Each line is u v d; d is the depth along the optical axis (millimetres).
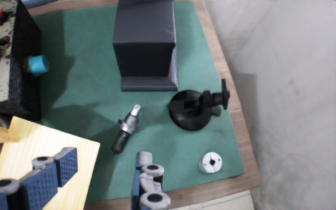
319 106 585
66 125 314
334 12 475
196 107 322
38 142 220
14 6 280
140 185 109
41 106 320
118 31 257
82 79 349
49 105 323
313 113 614
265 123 915
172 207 290
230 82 387
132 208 96
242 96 1111
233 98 374
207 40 422
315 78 588
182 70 379
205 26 438
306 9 571
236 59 1118
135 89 342
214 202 1064
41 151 220
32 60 278
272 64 807
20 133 215
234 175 315
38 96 318
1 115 242
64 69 352
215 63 400
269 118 879
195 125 330
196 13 445
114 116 330
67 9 416
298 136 698
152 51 274
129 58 287
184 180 304
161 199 91
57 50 366
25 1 388
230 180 315
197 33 420
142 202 88
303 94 652
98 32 393
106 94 343
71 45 374
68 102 329
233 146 334
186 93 348
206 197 301
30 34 325
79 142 237
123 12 272
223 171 316
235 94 378
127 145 315
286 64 720
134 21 266
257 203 1029
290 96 723
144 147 317
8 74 234
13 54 253
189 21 432
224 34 890
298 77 666
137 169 135
